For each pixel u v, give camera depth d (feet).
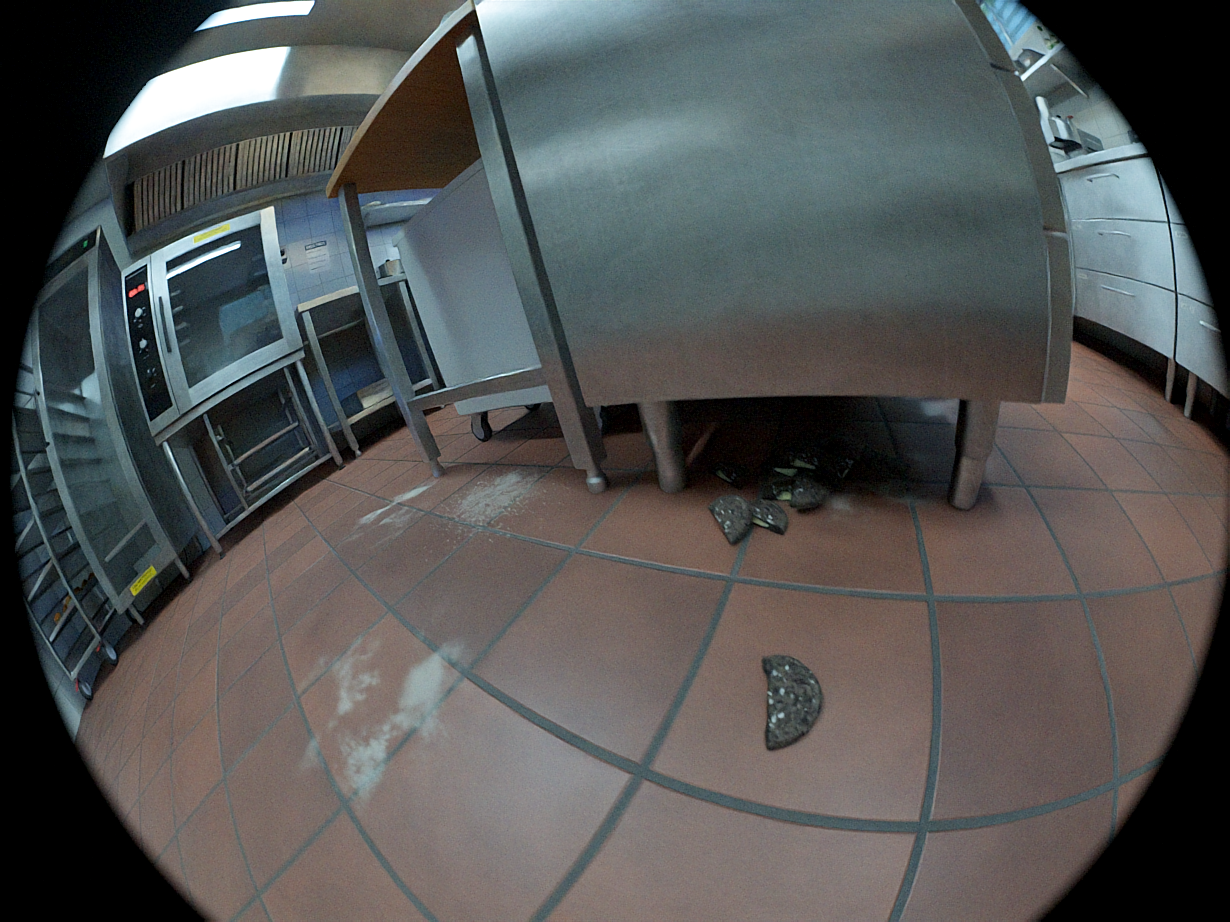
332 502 3.054
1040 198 0.249
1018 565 0.630
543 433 2.952
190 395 2.114
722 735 0.645
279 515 3.423
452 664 0.994
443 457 3.184
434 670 0.977
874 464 1.292
